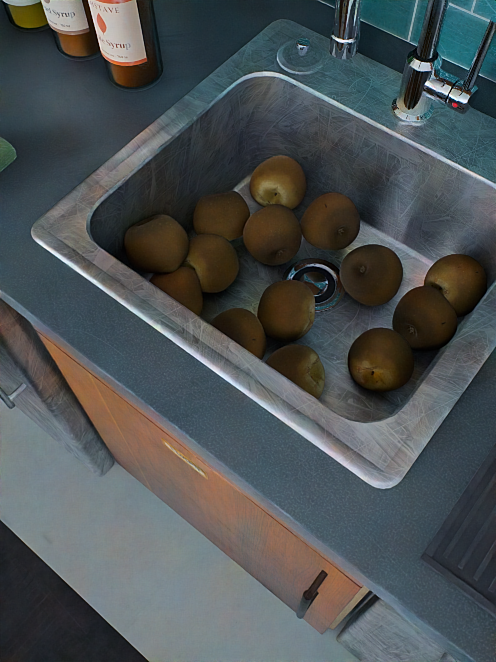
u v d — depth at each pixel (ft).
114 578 4.717
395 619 2.616
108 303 2.349
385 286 2.803
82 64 2.969
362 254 2.822
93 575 4.731
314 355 2.594
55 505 4.982
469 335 2.243
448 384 2.155
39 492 5.034
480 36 2.742
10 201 2.590
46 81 2.920
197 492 3.379
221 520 3.524
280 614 4.576
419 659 2.873
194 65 2.948
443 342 2.689
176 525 4.888
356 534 1.939
